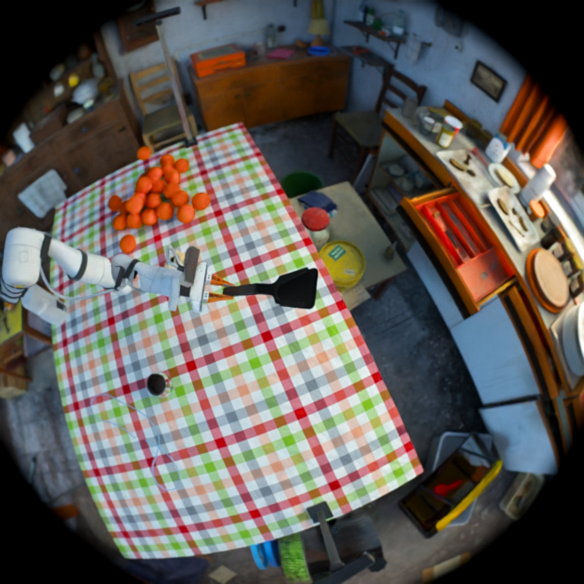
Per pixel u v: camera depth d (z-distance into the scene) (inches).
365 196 81.93
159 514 24.15
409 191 61.55
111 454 26.81
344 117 71.74
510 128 38.48
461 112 48.25
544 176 32.85
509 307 36.23
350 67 78.53
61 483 47.98
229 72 64.92
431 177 46.28
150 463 26.84
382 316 67.82
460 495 43.79
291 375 31.30
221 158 44.24
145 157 43.88
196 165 43.80
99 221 40.07
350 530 38.25
